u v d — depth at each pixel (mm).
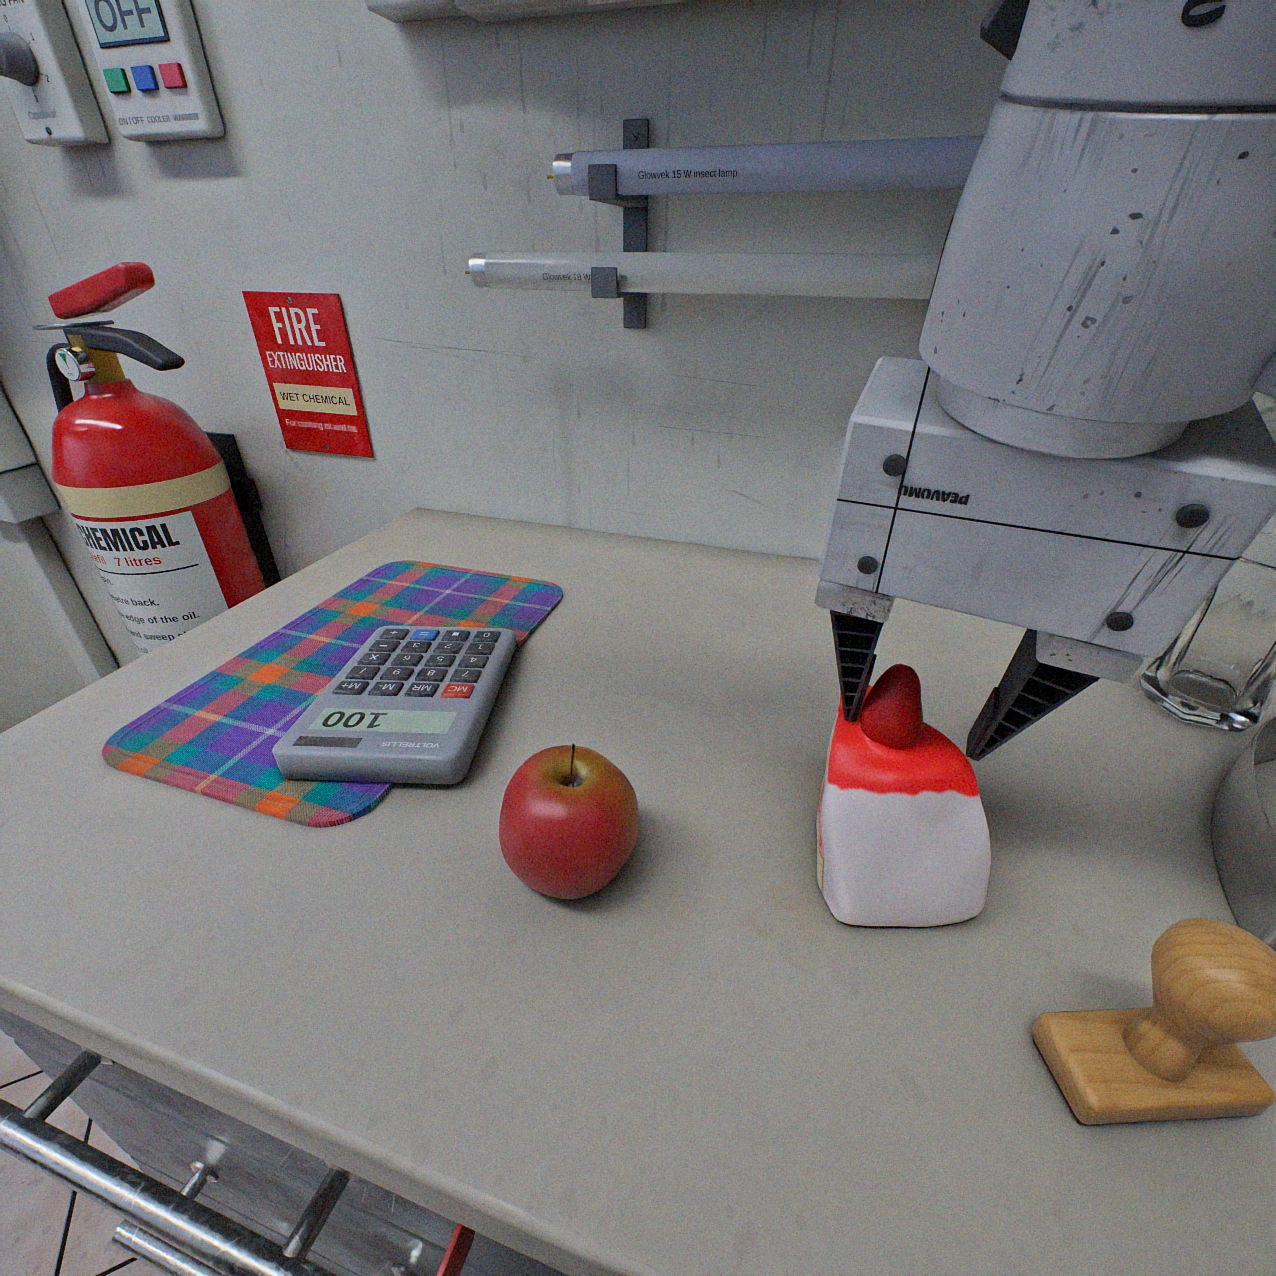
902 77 411
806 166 392
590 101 470
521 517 672
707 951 254
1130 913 271
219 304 657
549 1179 191
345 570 559
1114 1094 197
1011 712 237
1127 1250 178
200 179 596
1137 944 258
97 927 262
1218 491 145
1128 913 271
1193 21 97
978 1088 213
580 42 454
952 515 176
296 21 504
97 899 273
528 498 658
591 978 245
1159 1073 200
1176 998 182
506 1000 237
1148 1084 199
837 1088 213
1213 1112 199
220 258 630
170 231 633
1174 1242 180
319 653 435
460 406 629
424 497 699
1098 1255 178
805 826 311
